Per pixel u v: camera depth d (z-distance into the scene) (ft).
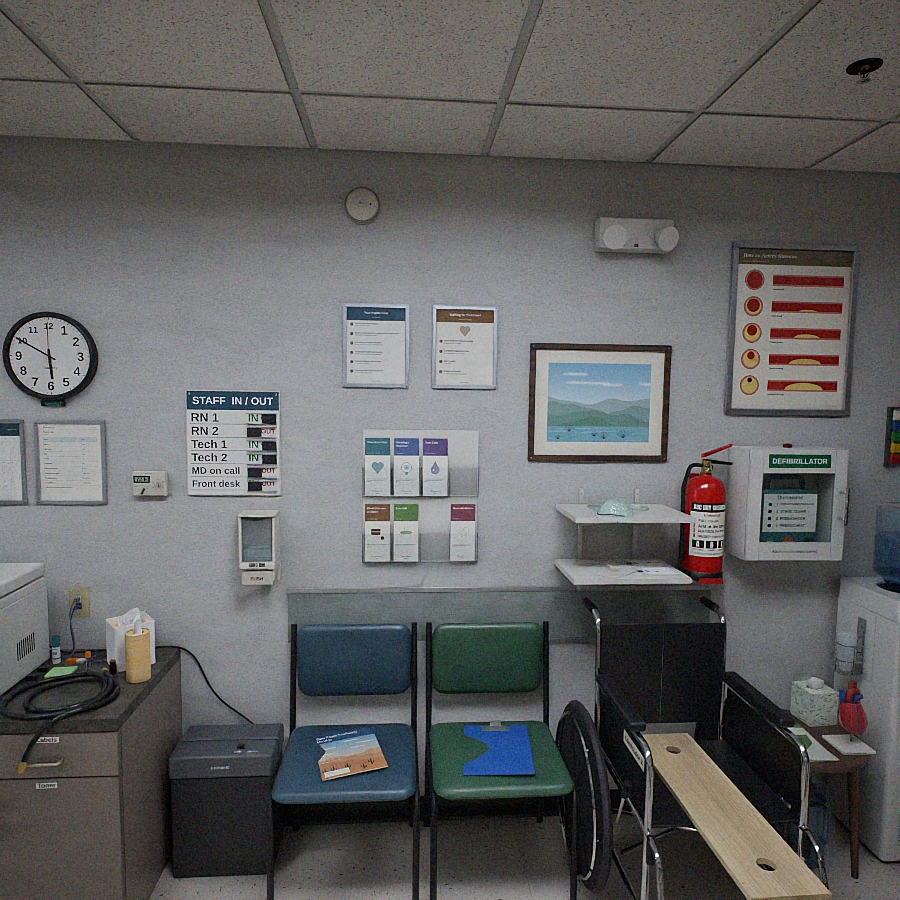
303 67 5.733
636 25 5.030
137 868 6.751
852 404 8.421
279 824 7.886
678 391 8.232
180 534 7.918
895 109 6.395
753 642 8.603
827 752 7.409
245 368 7.807
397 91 6.156
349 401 7.933
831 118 6.658
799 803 6.024
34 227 7.492
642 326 8.126
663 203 8.013
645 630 7.377
